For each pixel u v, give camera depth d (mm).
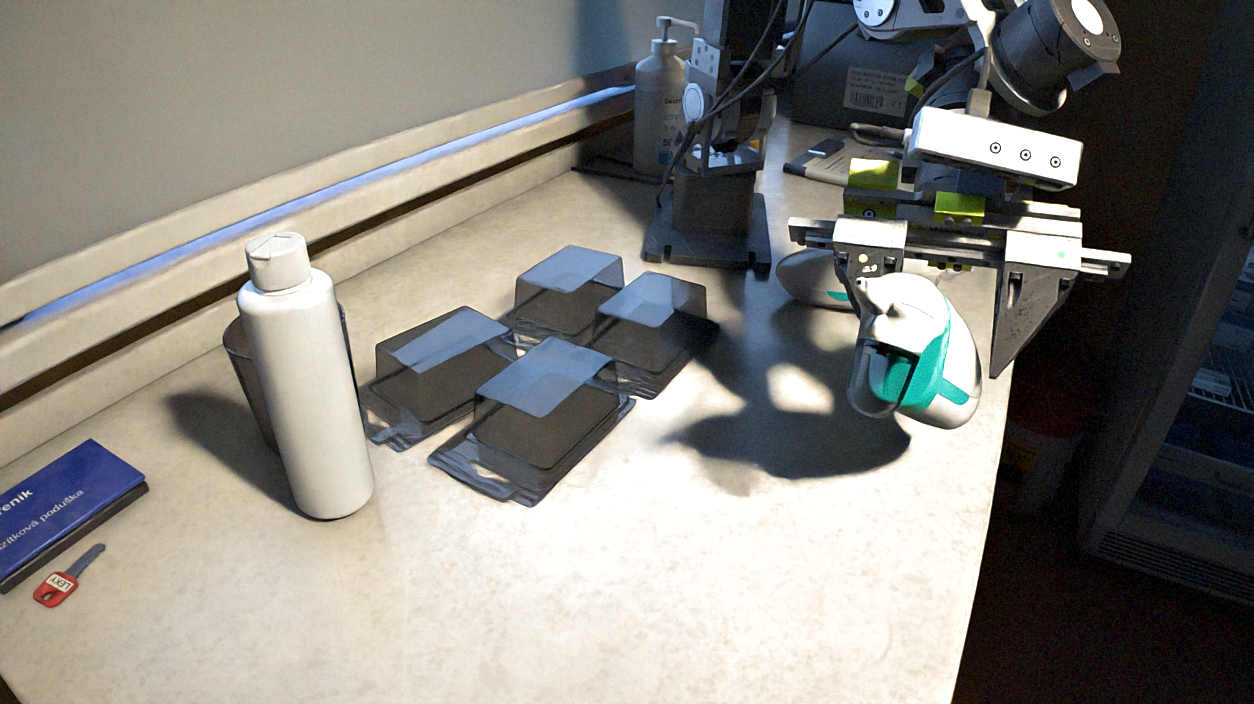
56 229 424
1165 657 1243
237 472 444
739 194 742
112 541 384
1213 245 1112
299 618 351
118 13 417
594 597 373
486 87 772
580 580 382
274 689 314
